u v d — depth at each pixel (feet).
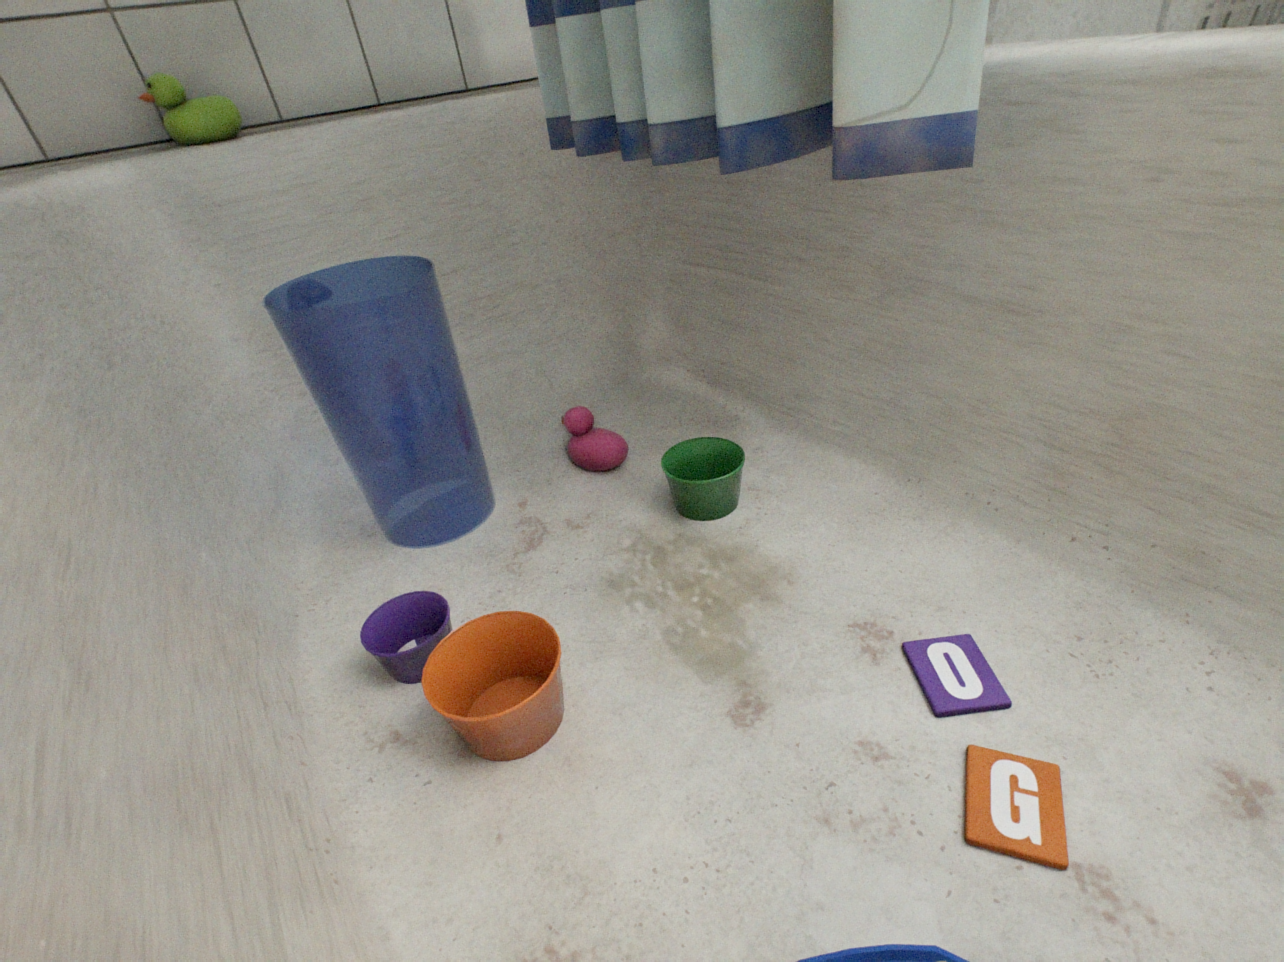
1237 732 1.260
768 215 2.190
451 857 1.237
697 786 1.307
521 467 2.365
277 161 2.259
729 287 2.443
